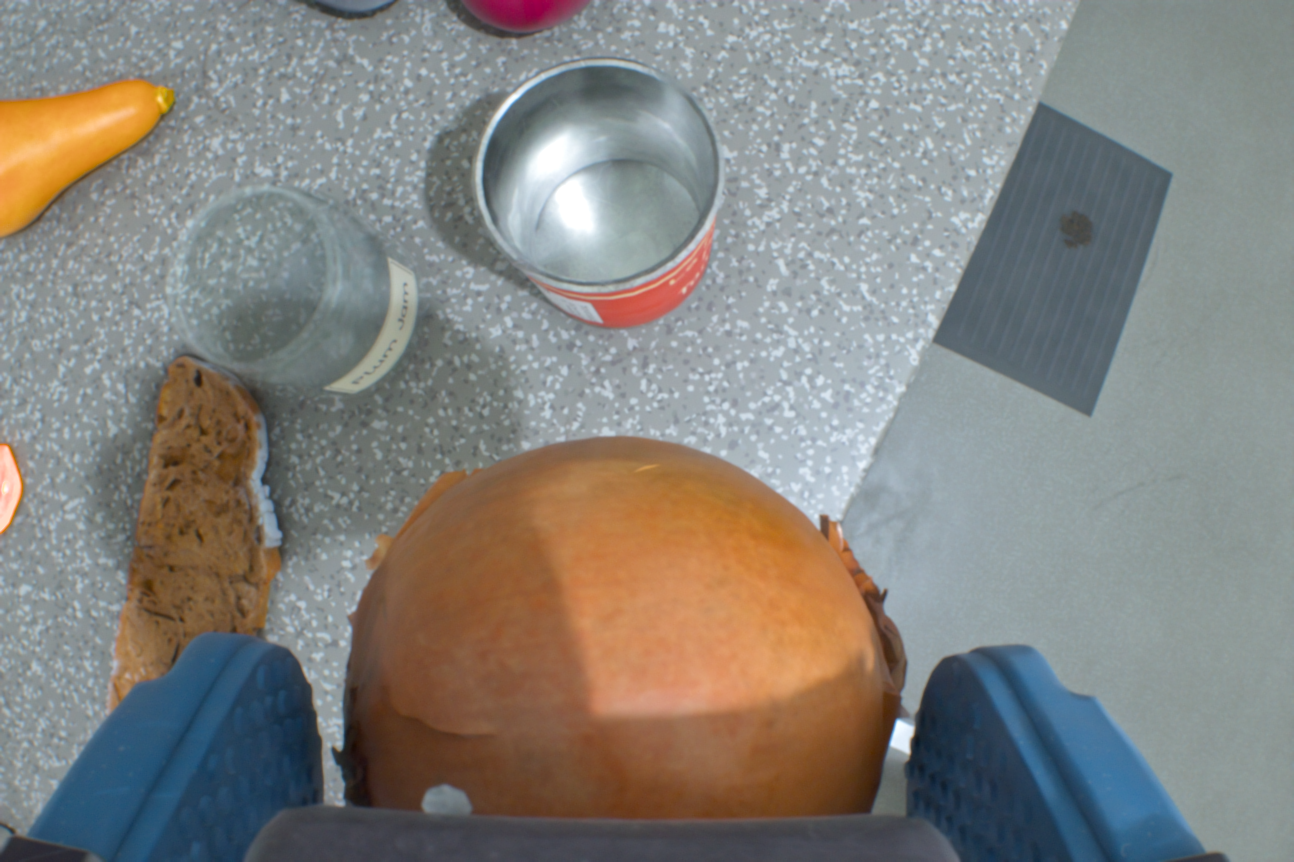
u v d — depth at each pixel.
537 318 0.396
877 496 1.295
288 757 0.109
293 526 0.398
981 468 1.294
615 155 0.384
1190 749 1.296
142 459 0.398
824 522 0.134
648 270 0.287
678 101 0.291
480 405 0.397
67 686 0.400
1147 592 1.294
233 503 0.382
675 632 0.097
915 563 1.296
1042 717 0.094
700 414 0.396
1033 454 1.293
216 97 0.396
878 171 0.395
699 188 0.353
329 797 0.399
